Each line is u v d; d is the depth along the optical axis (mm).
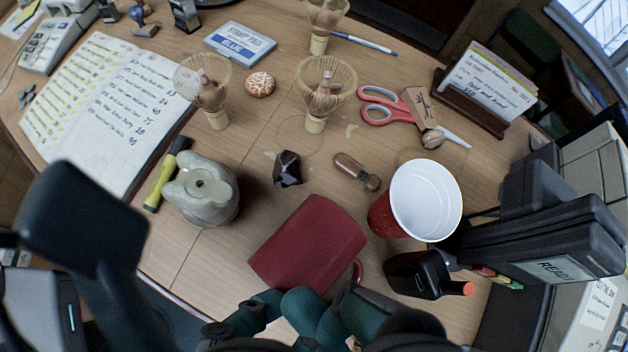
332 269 221
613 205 145
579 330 137
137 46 383
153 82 336
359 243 236
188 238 284
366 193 328
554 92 1406
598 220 89
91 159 284
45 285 249
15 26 392
